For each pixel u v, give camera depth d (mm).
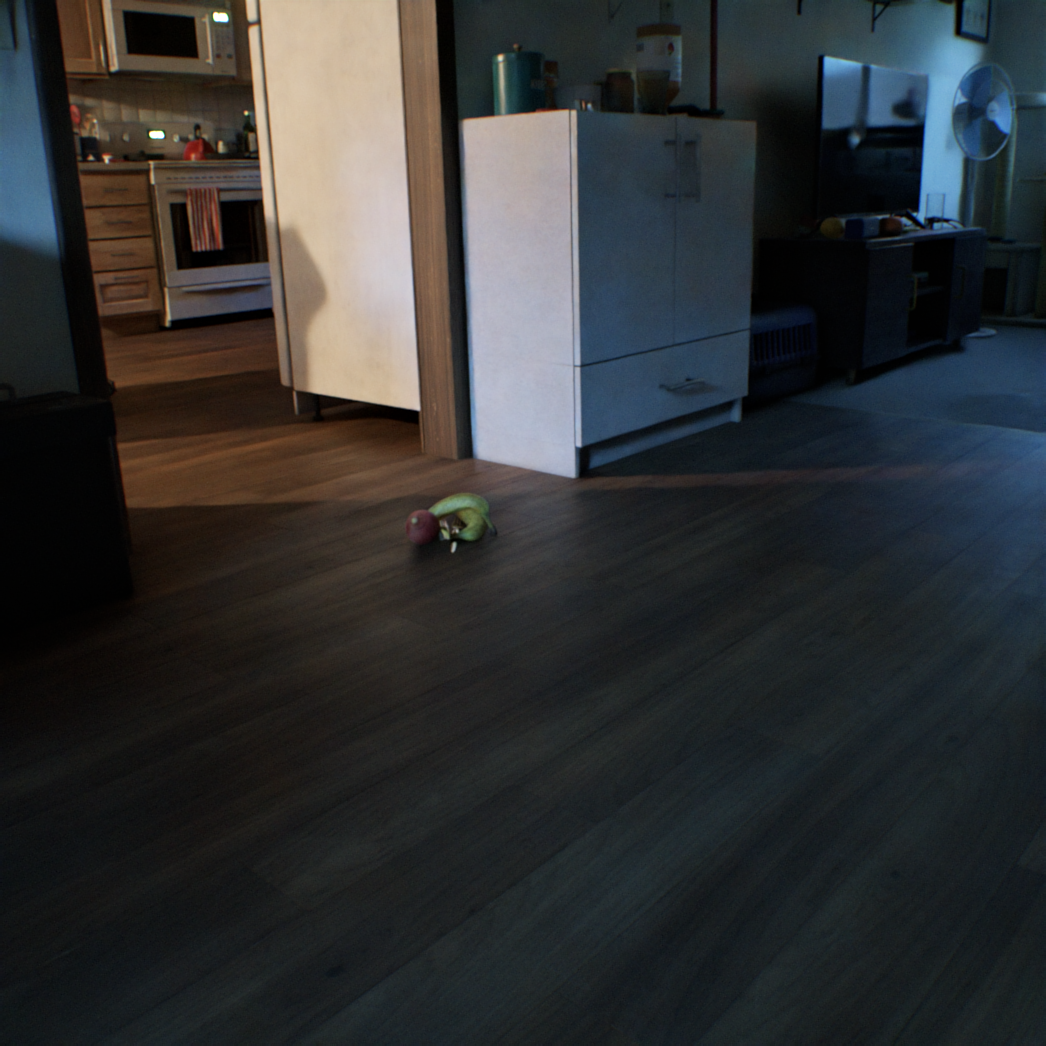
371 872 1082
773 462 2631
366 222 2841
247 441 3038
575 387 2468
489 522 2139
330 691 1485
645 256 2556
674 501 2330
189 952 969
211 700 1467
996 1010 866
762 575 1874
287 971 943
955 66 4797
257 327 5757
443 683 1500
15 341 1844
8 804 1219
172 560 2048
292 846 1129
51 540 1733
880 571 1874
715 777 1238
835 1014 871
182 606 1813
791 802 1182
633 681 1488
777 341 3552
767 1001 889
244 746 1341
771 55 3563
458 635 1661
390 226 2780
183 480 2635
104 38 5420
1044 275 4881
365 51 2678
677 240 2647
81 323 1913
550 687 1479
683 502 2321
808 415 3151
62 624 1748
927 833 1114
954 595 1754
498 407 2657
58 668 1581
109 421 1767
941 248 4031
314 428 3179
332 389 3131
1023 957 925
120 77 5717
